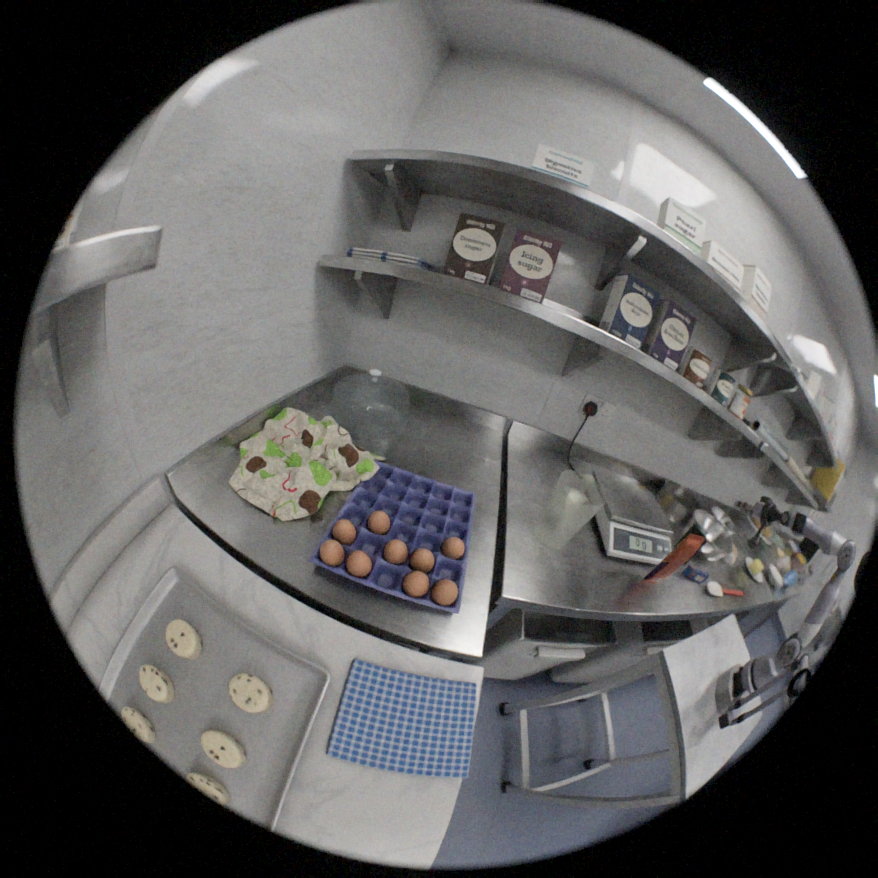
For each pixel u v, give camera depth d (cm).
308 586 35.2
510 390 97.8
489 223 58.3
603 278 66.8
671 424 88.4
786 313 44.6
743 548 70.7
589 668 67.7
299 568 37.2
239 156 19.2
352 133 38.9
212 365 41.2
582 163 43.0
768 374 56.7
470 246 62.3
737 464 85.5
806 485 54.9
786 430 66.8
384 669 26.9
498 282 79.7
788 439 67.8
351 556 38.0
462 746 18.1
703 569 56.8
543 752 52.2
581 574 51.6
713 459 88.9
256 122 15.4
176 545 28.0
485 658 69.4
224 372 45.5
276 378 65.5
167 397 31.2
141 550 22.1
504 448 99.9
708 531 69.7
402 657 30.0
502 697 80.2
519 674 74.8
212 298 34.4
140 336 21.0
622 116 34.3
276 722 14.3
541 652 53.3
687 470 94.8
